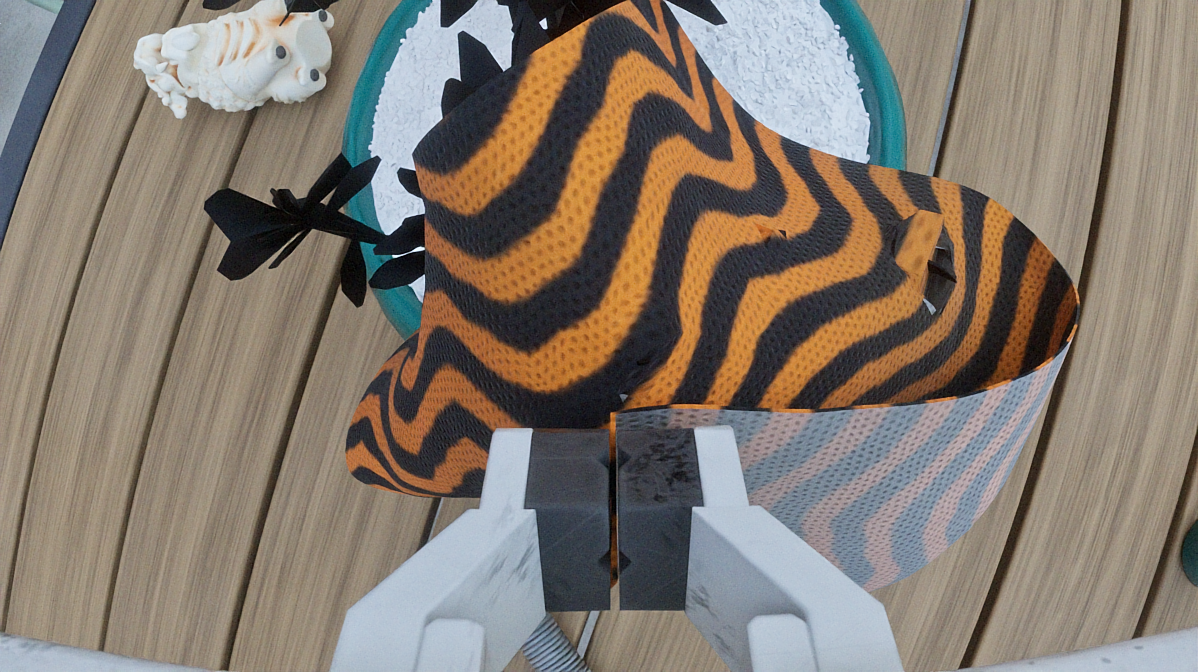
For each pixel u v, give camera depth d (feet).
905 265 0.492
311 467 1.352
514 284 0.379
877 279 0.479
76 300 1.469
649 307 0.366
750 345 0.415
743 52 0.976
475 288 0.404
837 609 0.240
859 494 0.460
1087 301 1.193
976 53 1.260
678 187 0.404
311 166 1.410
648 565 0.308
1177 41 1.203
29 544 1.436
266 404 1.376
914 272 0.490
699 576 0.300
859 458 0.431
